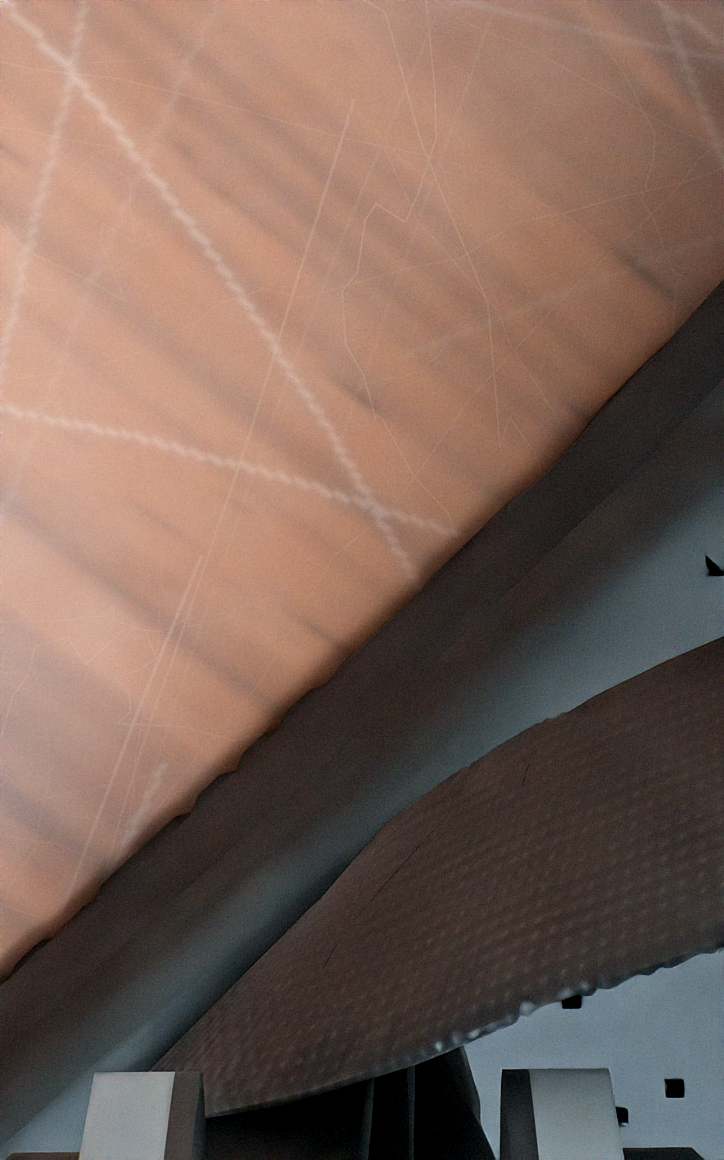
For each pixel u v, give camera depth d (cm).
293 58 21.9
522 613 21.7
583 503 22.2
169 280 22.3
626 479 21.9
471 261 22.8
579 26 22.3
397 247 22.6
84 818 23.8
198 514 23.1
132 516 23.0
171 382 22.6
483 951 18.2
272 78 21.9
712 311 22.6
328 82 22.0
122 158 21.9
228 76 21.8
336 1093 19.7
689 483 21.2
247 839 22.5
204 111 21.9
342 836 21.6
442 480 23.4
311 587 23.5
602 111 22.6
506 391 23.2
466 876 19.0
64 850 23.9
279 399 22.9
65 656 23.3
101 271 22.2
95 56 21.6
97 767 23.7
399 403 23.1
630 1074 22.7
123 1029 21.8
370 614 23.7
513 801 19.1
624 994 22.4
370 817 21.4
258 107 22.0
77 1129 22.0
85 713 23.5
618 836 17.9
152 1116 17.8
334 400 23.0
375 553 23.5
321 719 22.9
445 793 20.1
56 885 24.0
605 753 18.6
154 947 22.3
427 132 22.3
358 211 22.4
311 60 21.9
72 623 23.2
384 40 22.0
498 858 18.8
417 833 20.0
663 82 22.6
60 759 23.6
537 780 19.0
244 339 22.6
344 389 22.9
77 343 22.3
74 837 23.9
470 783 19.8
